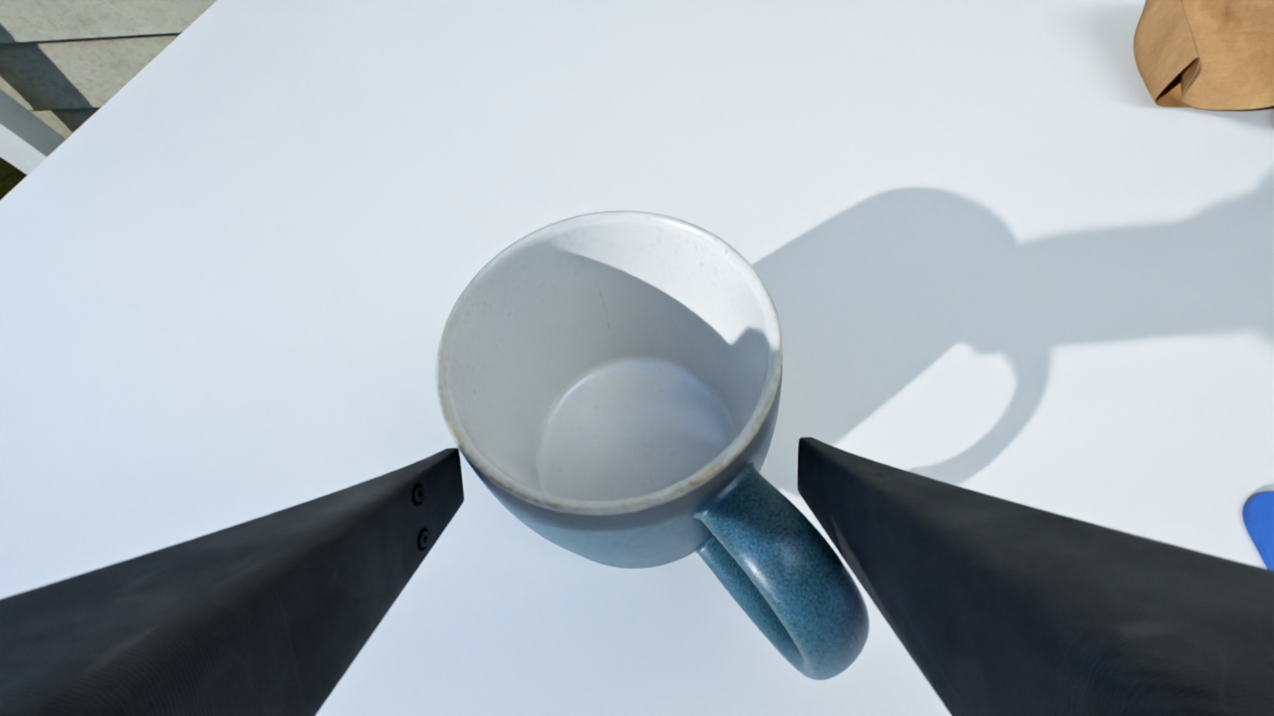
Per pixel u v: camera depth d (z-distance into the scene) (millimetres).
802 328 215
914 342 207
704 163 278
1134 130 261
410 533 90
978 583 55
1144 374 191
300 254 269
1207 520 163
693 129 295
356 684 160
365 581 75
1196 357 192
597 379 201
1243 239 219
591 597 167
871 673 149
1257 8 243
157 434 217
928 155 265
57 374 240
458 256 258
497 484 94
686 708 149
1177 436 177
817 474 104
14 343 254
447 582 174
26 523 200
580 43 360
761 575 89
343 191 295
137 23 725
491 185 285
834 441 188
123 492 204
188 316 253
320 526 70
